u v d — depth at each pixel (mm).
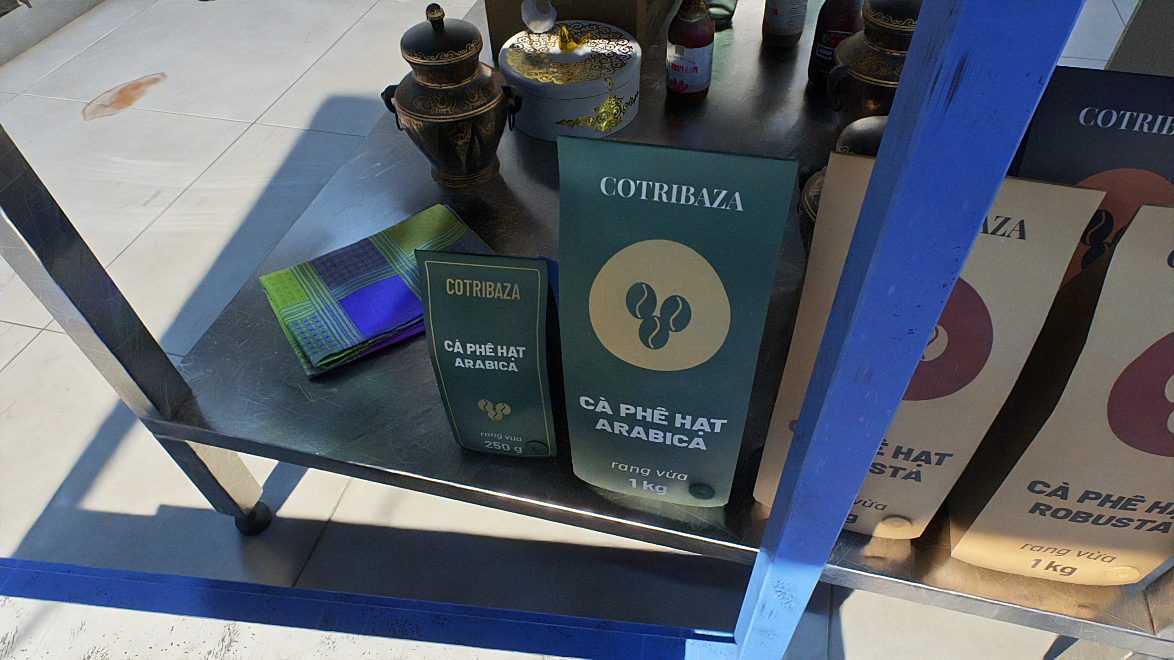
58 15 1849
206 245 1265
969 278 425
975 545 563
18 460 977
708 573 841
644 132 1025
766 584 455
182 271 1222
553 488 649
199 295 1181
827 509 381
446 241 856
